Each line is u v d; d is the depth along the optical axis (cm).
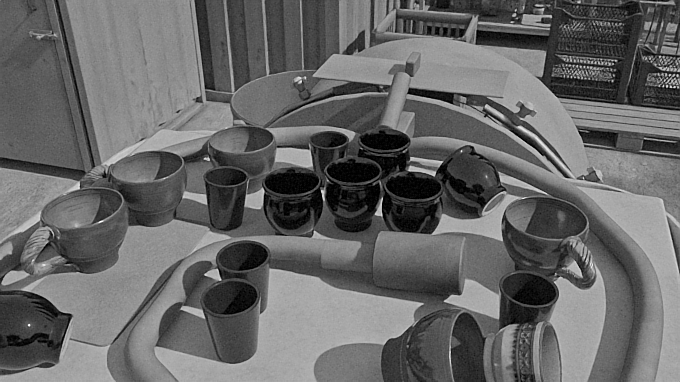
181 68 422.2
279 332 84.7
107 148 359.2
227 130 116.8
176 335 84.3
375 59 146.2
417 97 131.8
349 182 107.9
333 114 138.1
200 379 77.8
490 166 106.4
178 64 417.9
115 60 354.5
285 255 93.6
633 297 90.7
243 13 430.7
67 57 327.5
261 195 114.7
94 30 337.2
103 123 352.5
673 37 596.0
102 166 103.1
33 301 77.0
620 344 82.7
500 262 97.7
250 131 118.2
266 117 267.2
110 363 80.0
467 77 136.4
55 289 91.7
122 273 94.8
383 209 98.4
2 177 372.1
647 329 80.0
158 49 393.3
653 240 102.6
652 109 418.6
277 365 79.7
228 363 80.0
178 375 78.3
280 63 442.0
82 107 339.5
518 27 557.7
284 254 93.6
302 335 84.2
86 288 91.9
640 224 106.5
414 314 87.7
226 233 104.4
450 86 132.0
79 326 85.2
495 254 99.4
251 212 109.8
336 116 138.2
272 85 262.7
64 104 342.6
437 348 67.1
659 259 98.3
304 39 426.4
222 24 436.4
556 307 88.9
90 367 79.5
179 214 109.3
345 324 86.0
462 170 105.6
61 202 96.3
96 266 94.2
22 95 348.1
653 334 79.3
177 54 415.0
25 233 98.2
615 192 115.4
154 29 386.1
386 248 88.2
